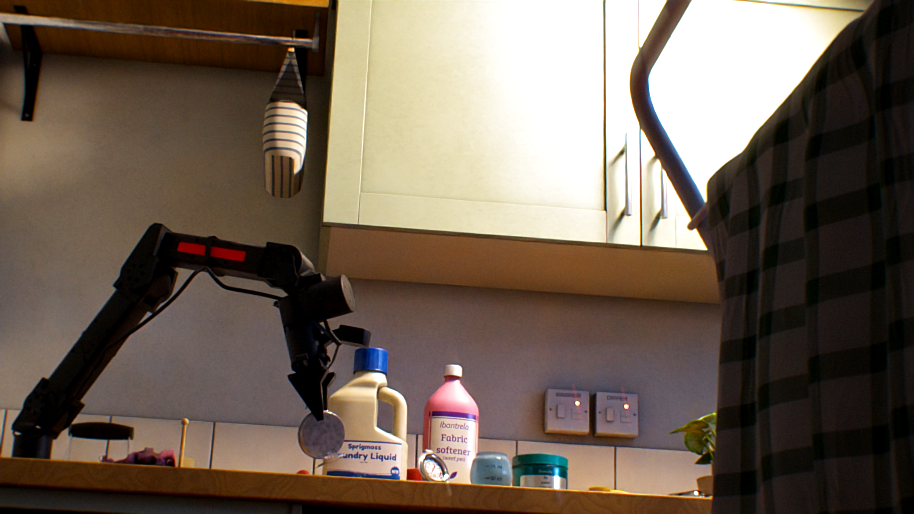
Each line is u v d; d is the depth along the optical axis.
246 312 2.704
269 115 2.450
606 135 2.571
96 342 2.161
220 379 2.654
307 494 1.982
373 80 2.566
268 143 2.433
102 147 2.787
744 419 0.774
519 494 2.015
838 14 2.722
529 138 2.560
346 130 2.518
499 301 2.767
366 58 2.571
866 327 0.655
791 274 0.741
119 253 2.717
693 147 2.590
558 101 2.592
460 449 2.251
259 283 2.727
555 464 2.185
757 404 0.747
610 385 2.733
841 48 0.700
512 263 2.623
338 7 2.600
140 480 1.964
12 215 2.720
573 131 2.575
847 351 0.660
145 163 2.786
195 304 2.699
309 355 2.070
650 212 2.527
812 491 0.693
